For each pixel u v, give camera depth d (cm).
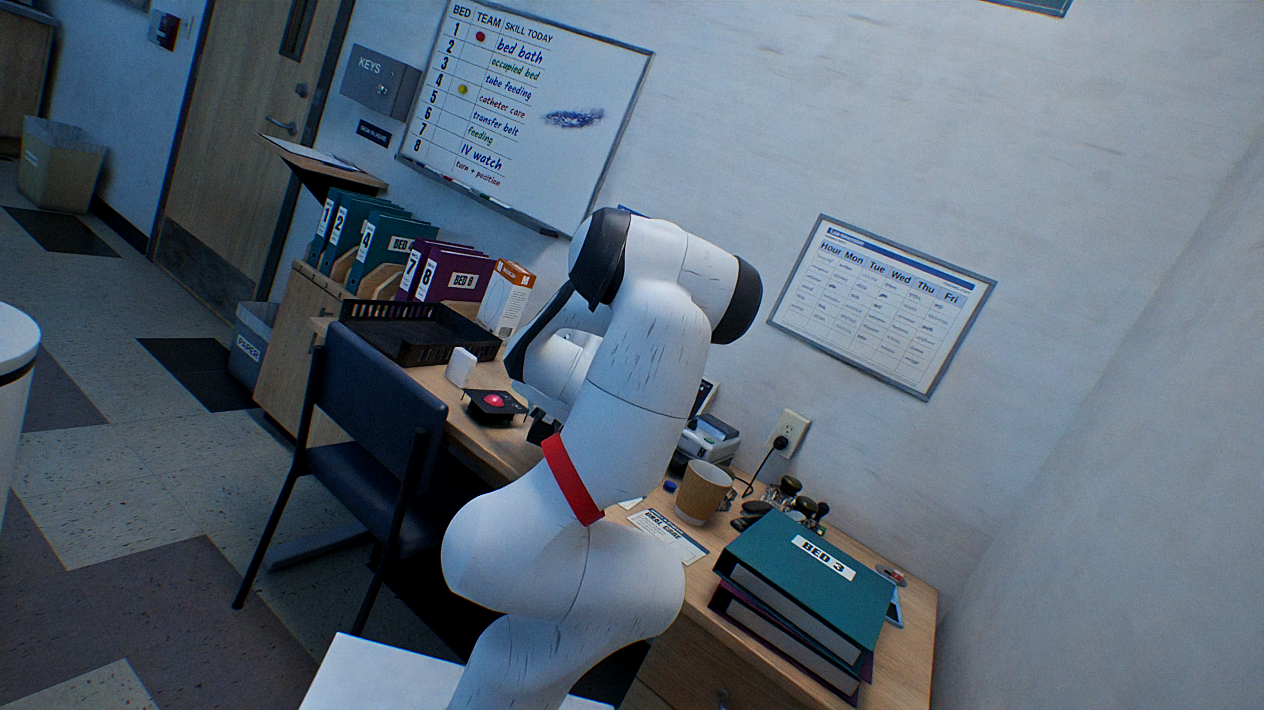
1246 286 86.2
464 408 137.4
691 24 179.4
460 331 179.1
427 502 148.0
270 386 222.8
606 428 56.8
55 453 177.0
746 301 65.1
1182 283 115.1
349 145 251.2
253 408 238.0
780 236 167.6
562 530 56.8
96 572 147.7
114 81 344.8
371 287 206.7
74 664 126.7
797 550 114.4
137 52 332.3
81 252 303.1
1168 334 106.6
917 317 151.4
